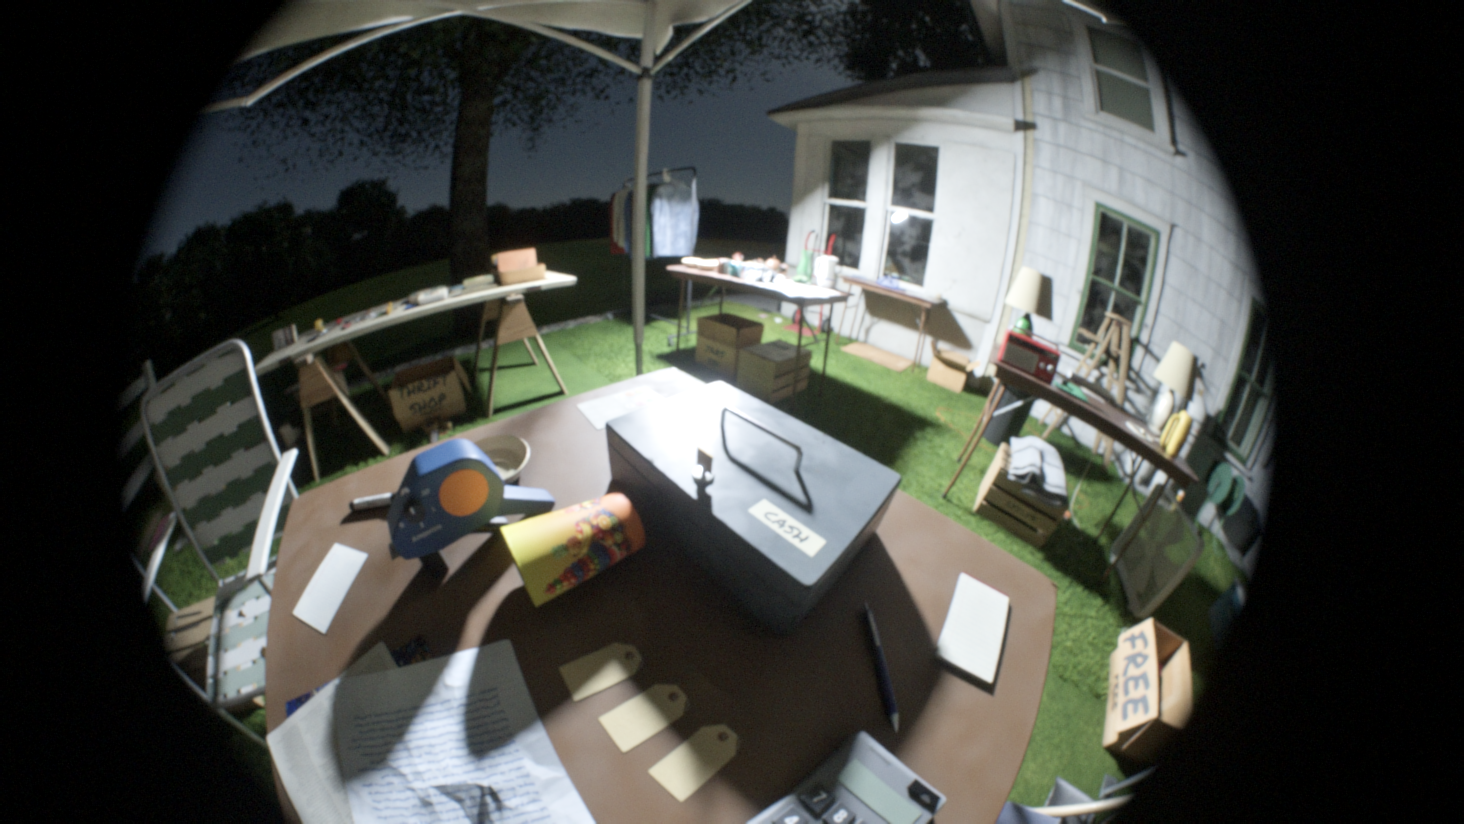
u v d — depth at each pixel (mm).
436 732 140
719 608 294
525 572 242
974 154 1880
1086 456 1655
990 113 1539
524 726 172
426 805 79
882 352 3310
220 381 270
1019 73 1061
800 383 2329
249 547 334
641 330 1192
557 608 278
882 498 306
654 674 232
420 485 241
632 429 398
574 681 217
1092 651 481
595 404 625
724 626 277
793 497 309
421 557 257
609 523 304
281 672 97
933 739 151
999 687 171
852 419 2039
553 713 188
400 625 215
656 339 3185
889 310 3246
